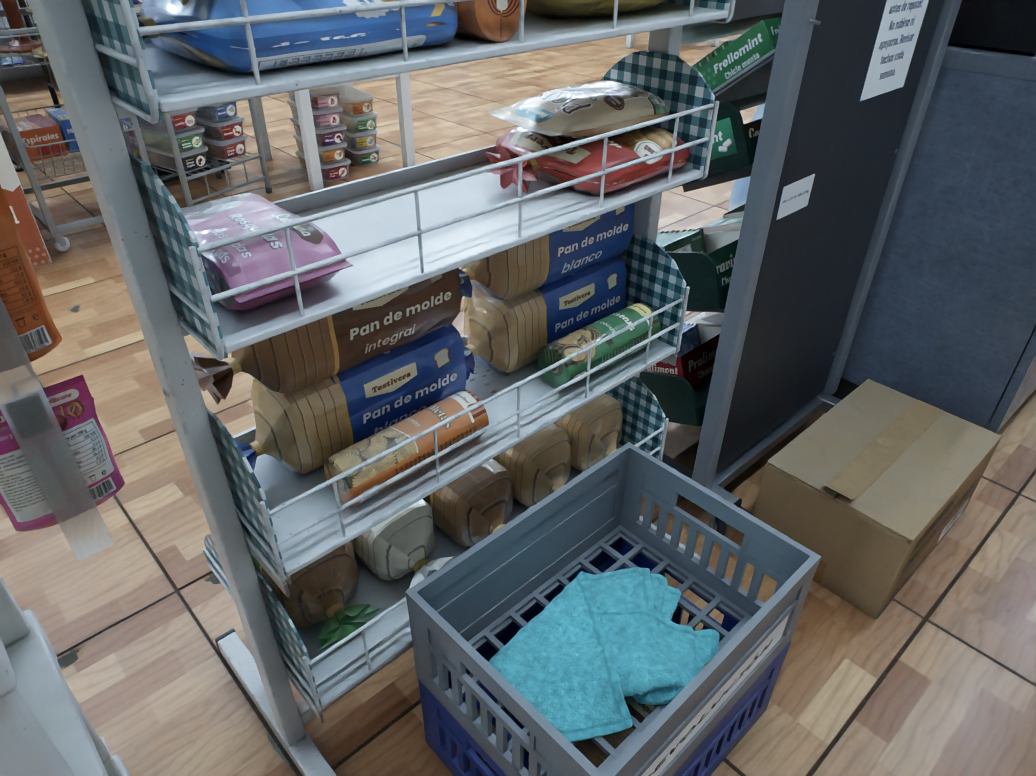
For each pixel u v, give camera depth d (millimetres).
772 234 1074
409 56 583
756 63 927
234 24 470
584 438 1134
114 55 466
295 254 606
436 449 795
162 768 989
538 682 880
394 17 563
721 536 975
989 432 1302
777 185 985
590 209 806
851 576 1195
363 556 979
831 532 1191
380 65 553
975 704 1071
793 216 1096
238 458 668
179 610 1205
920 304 1448
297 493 810
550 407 946
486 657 1013
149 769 987
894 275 1464
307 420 778
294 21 512
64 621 1186
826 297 1335
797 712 1060
